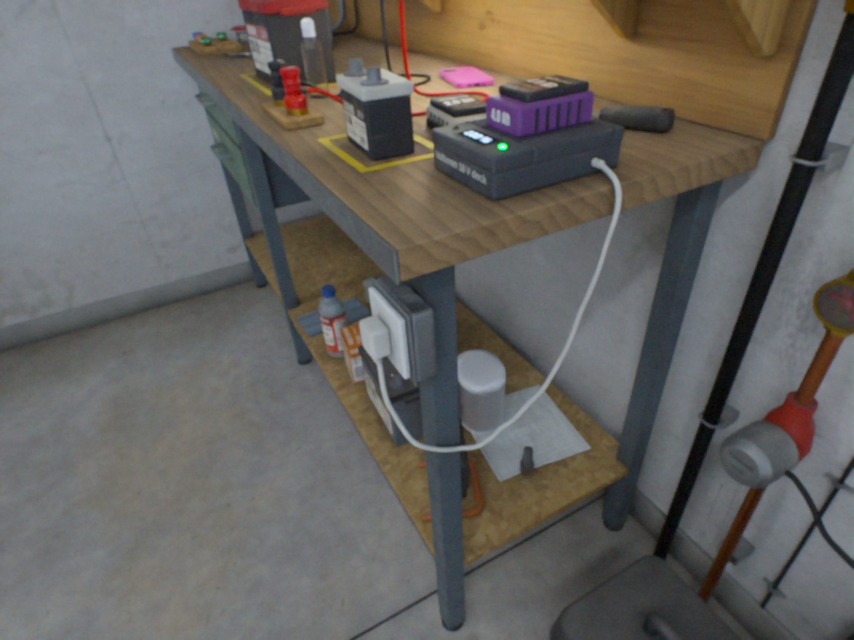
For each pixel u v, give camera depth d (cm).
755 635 102.3
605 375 118.9
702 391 95.6
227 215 207.7
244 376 174.5
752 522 95.3
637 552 118.5
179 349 188.2
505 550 120.8
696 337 92.8
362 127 69.3
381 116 67.5
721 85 72.4
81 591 117.1
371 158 70.1
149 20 165.8
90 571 120.9
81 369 181.4
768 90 67.3
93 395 170.2
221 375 175.4
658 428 109.2
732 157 67.9
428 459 78.3
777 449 71.5
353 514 129.9
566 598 111.0
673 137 72.6
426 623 108.2
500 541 97.7
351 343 128.2
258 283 218.8
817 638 91.0
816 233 69.8
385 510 130.4
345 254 192.4
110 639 108.5
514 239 56.5
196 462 145.6
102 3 158.5
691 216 76.4
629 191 61.5
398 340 58.3
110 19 161.2
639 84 83.8
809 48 63.7
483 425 115.6
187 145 188.5
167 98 178.5
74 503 136.4
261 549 123.4
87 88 166.8
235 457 146.4
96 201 183.5
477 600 111.5
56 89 163.3
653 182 62.8
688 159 65.4
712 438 97.2
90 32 160.4
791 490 86.0
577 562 117.3
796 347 77.3
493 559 119.4
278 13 102.0
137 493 138.0
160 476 142.3
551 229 58.4
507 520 101.1
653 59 80.2
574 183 60.8
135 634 109.1
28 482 142.6
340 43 160.2
